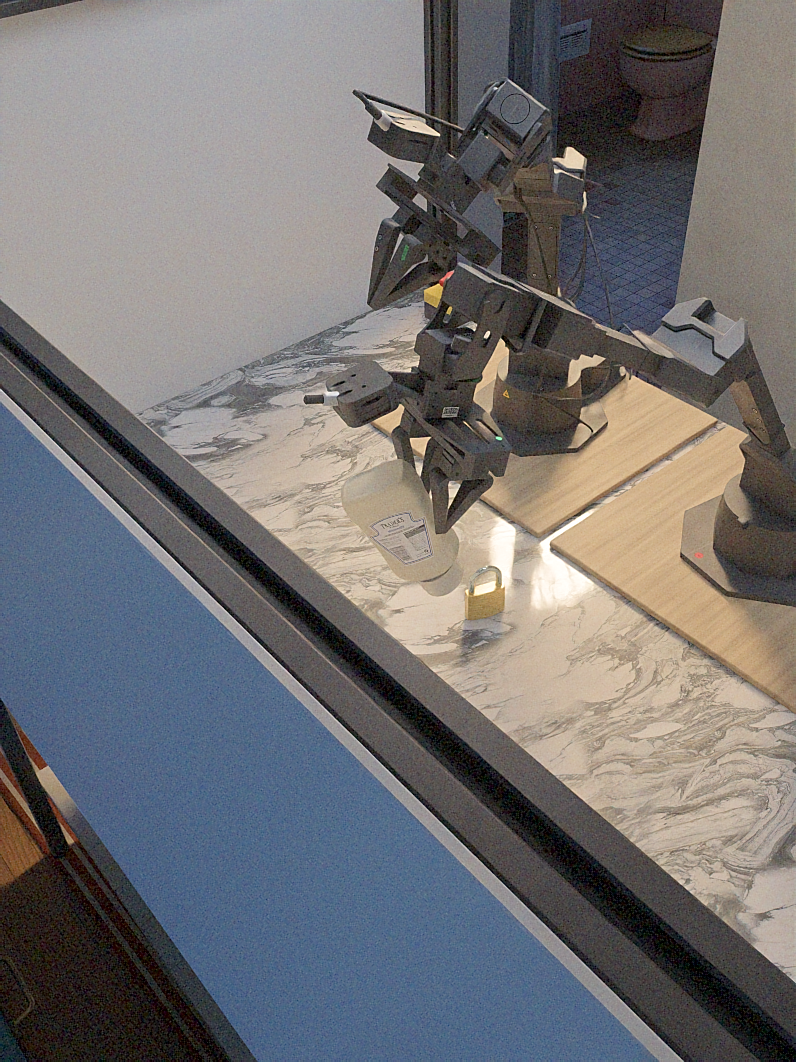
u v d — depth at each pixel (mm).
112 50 1322
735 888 989
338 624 387
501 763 337
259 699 394
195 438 1574
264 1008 723
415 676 367
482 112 921
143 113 1391
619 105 4994
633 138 4671
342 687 364
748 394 1090
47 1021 1757
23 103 1282
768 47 1816
